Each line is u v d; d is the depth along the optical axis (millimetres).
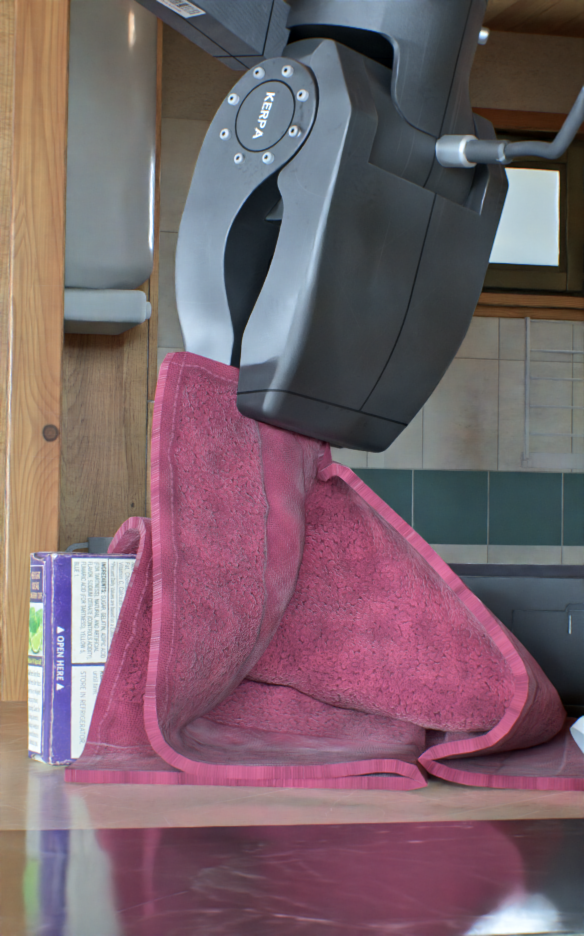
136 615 701
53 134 2304
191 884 446
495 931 393
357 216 677
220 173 701
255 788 641
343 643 696
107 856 485
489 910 417
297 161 679
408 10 694
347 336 684
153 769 654
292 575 681
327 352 681
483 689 691
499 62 5586
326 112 675
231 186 696
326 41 682
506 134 5662
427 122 700
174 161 5343
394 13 693
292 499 690
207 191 703
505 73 5590
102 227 3770
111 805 594
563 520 5575
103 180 3773
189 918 404
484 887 446
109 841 510
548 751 691
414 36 695
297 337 672
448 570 674
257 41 704
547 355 5580
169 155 5340
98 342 4327
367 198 679
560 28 5550
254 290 703
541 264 5654
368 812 585
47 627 699
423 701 693
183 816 571
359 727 700
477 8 712
